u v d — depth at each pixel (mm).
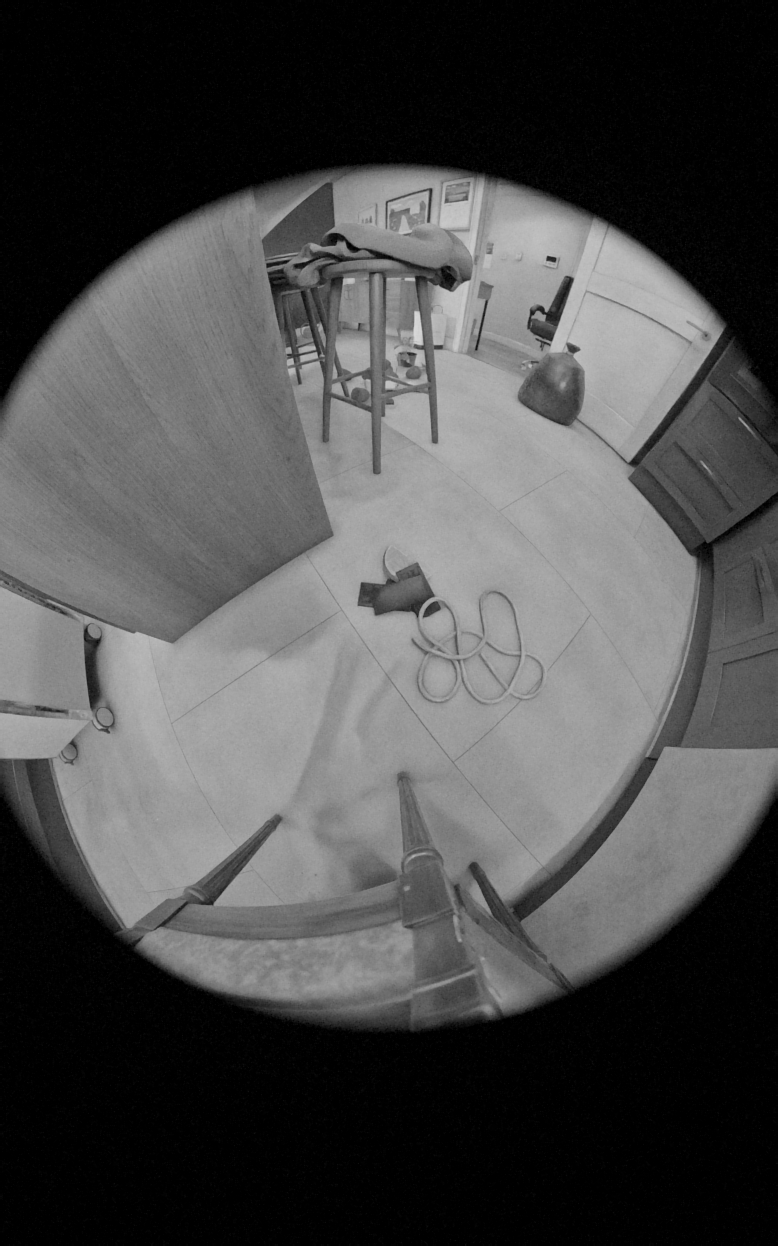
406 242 165
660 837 148
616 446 1008
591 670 521
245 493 384
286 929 74
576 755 434
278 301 468
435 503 723
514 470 818
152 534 299
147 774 370
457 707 497
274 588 601
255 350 194
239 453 315
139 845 256
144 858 239
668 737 370
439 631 565
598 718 468
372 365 465
